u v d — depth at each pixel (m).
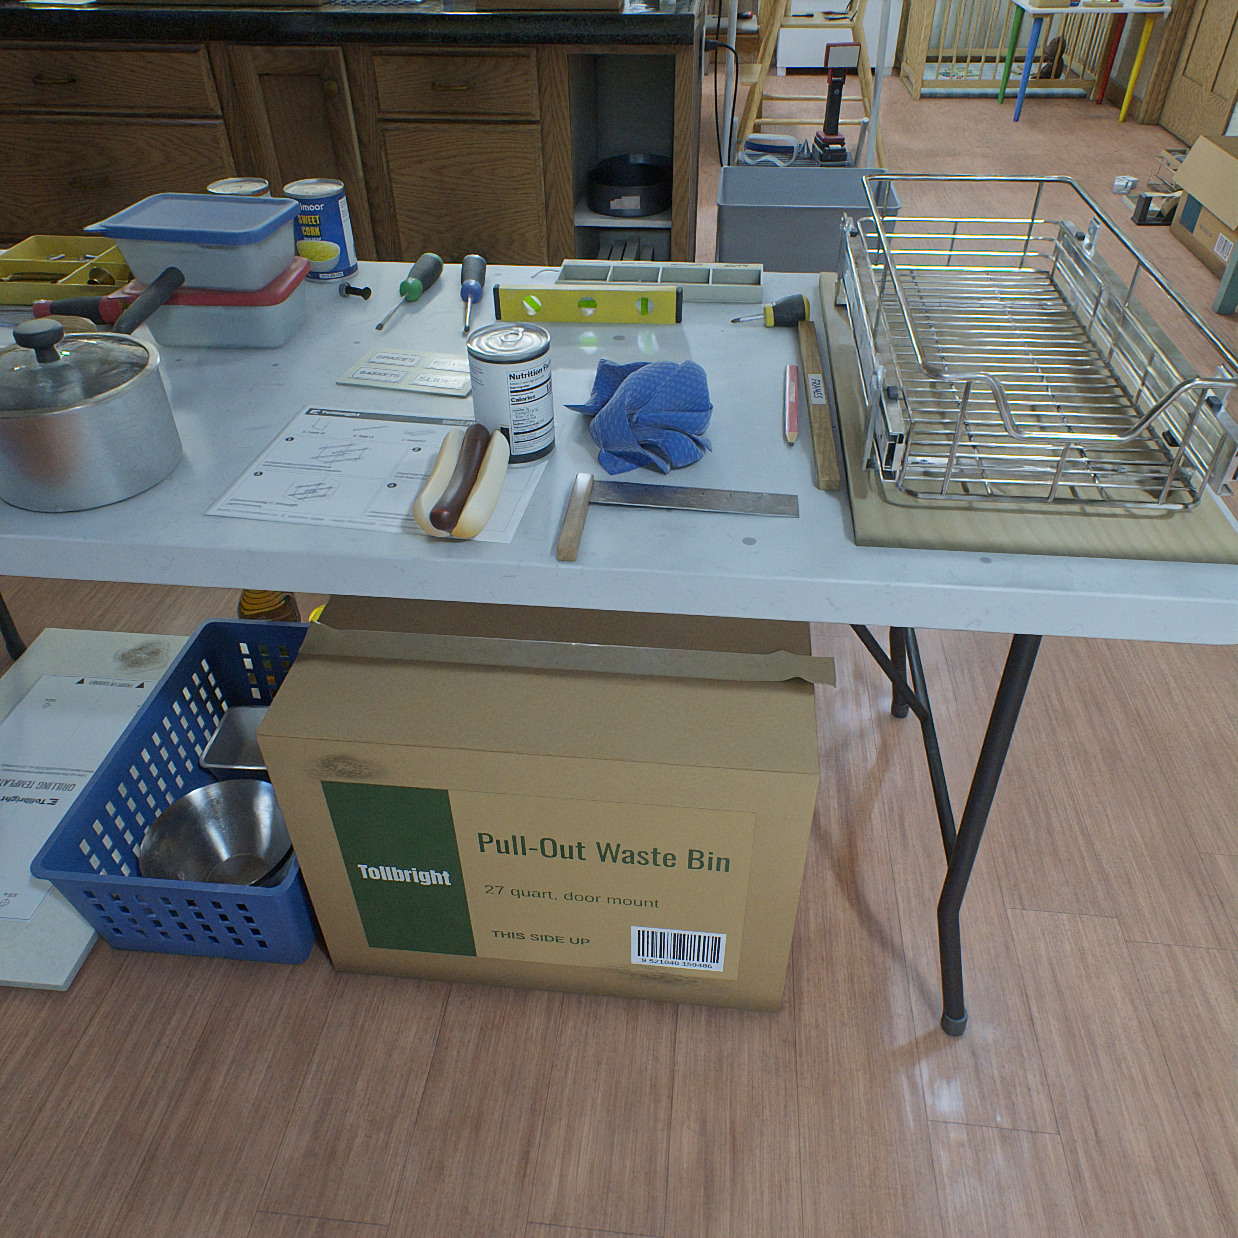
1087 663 1.814
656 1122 1.179
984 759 1.021
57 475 0.845
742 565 0.798
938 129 4.997
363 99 2.178
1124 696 1.744
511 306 1.192
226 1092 1.214
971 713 1.715
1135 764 1.618
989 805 1.055
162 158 2.284
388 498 0.884
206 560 0.837
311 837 1.156
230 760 1.622
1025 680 0.954
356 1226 1.096
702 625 1.184
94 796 1.342
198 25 2.092
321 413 1.015
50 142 2.290
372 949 1.293
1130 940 1.364
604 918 1.194
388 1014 1.290
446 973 1.311
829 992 1.307
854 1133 1.167
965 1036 1.258
